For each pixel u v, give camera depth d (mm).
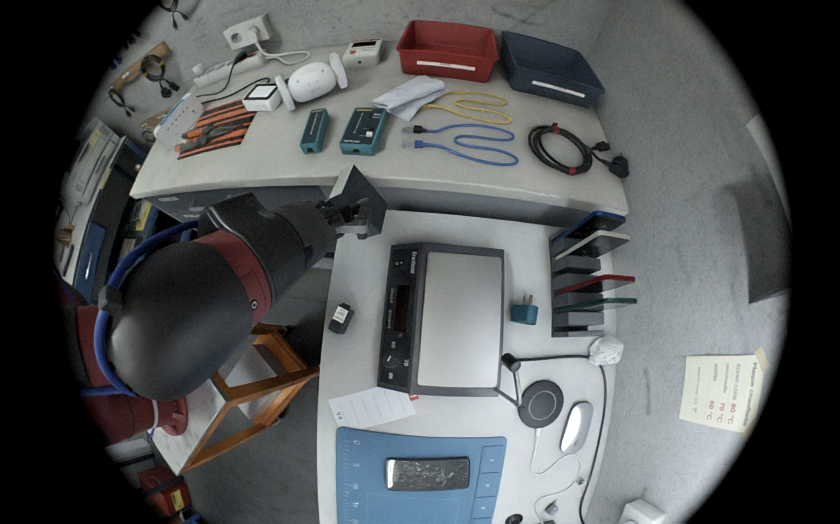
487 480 350
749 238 141
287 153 418
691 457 153
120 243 828
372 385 404
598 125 465
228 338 126
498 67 507
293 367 933
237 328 134
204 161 420
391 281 433
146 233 857
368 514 322
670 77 231
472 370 367
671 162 287
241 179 404
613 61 379
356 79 481
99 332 53
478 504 333
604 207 403
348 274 458
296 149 420
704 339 210
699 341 219
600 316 380
